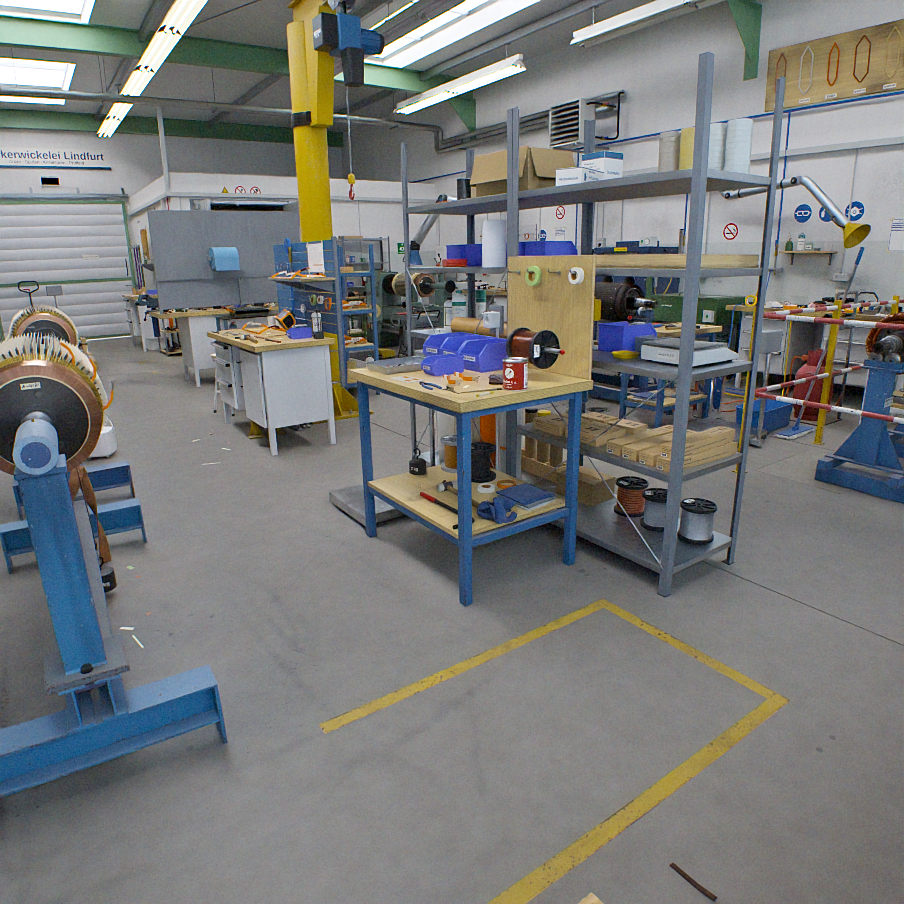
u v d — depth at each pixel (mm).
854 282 6008
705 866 1391
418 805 1586
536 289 2753
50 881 1362
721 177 2155
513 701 1967
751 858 1404
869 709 1865
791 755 1704
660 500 2832
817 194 5722
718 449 2596
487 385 2525
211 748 1783
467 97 10113
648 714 1891
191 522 3382
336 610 2507
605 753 1744
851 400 5911
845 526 3160
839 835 1447
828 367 4395
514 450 3199
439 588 2664
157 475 4151
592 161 2832
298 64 4807
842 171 5895
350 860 1433
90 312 12055
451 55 8751
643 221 7926
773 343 4264
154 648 2262
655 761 1708
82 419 1712
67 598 1514
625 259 2418
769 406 5208
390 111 12082
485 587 2664
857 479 3617
